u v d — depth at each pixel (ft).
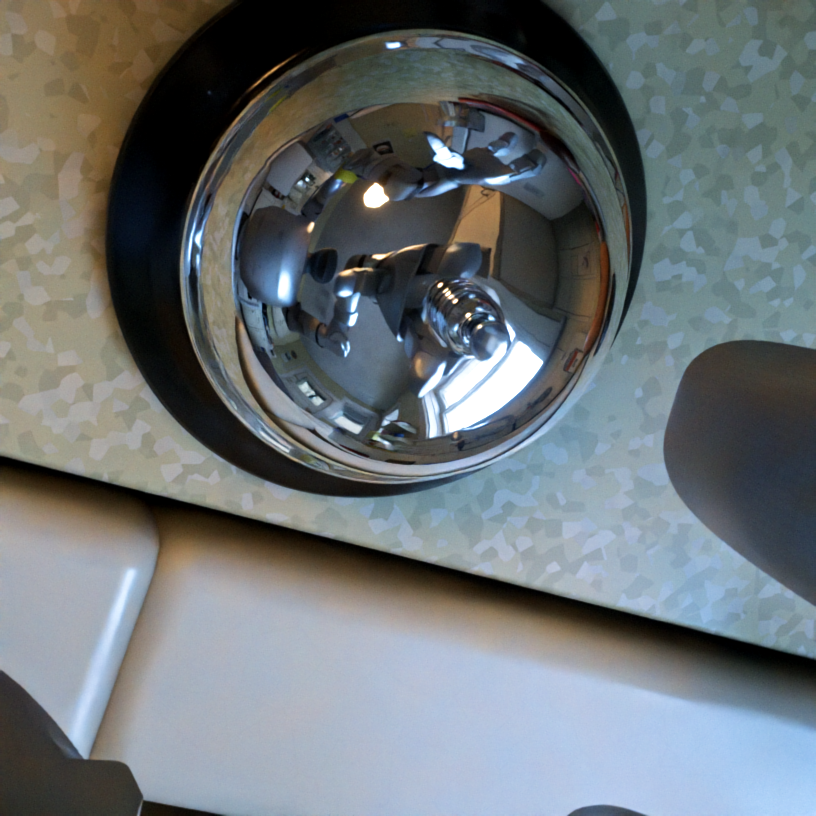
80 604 0.941
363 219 0.789
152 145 0.869
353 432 0.829
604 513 1.027
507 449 0.861
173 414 0.925
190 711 0.978
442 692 1.015
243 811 1.012
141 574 0.949
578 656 1.035
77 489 0.955
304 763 1.007
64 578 0.934
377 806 1.029
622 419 1.011
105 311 0.914
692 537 1.048
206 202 0.838
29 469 0.957
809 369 0.605
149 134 0.869
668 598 1.057
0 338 0.905
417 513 0.997
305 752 1.005
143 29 0.874
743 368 0.621
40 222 0.891
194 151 0.857
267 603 0.970
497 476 1.002
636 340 0.997
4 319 0.902
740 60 0.959
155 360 0.904
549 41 0.899
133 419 0.937
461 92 0.812
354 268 0.792
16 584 0.928
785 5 0.956
